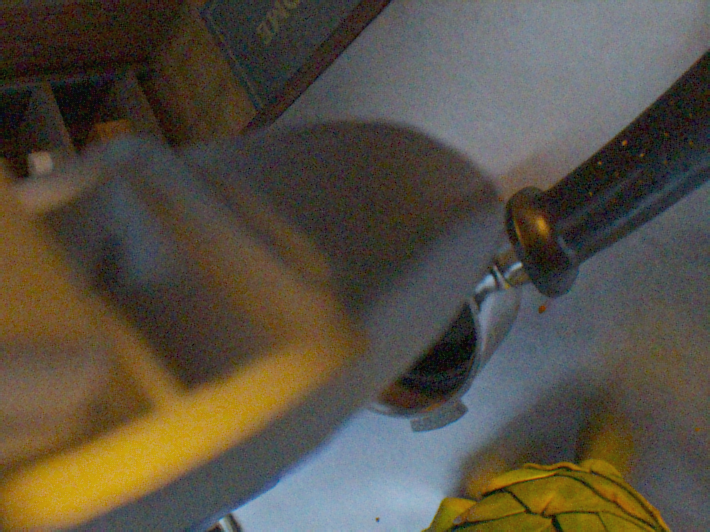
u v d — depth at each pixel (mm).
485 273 155
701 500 135
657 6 140
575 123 173
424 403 161
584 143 171
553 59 177
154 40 2046
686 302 137
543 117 184
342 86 260
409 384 180
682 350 137
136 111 2003
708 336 130
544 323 188
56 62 1913
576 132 173
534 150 188
